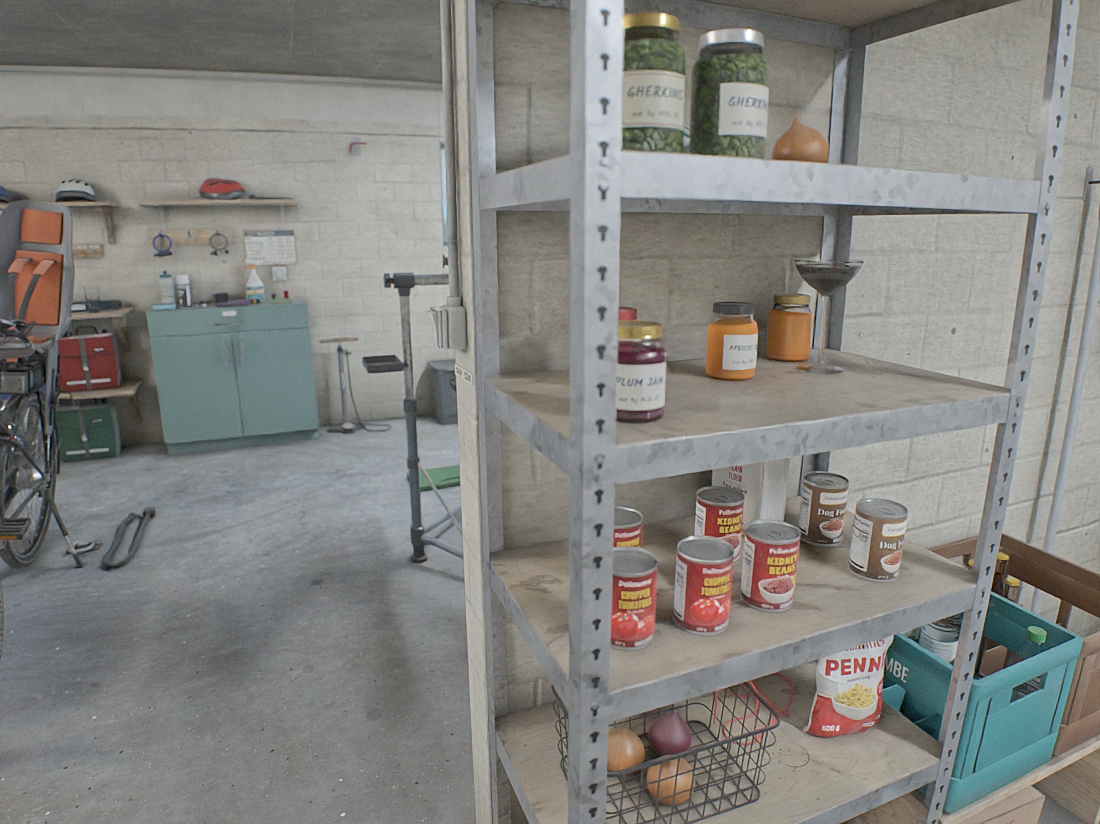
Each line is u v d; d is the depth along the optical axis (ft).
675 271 3.714
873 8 3.380
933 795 3.583
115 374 12.730
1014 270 4.763
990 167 4.442
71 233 8.620
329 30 10.450
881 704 3.727
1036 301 2.935
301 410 13.814
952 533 5.177
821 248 4.053
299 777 5.259
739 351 3.238
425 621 7.501
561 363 3.586
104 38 10.316
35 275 8.248
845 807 3.291
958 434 4.929
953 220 4.418
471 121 3.098
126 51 11.128
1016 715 3.677
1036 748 3.880
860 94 3.771
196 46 11.050
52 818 4.749
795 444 2.583
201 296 13.664
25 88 11.711
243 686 6.352
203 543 9.362
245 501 10.873
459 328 3.428
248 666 6.659
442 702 6.175
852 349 4.332
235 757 5.449
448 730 5.815
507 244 3.329
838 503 3.635
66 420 12.508
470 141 3.148
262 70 12.889
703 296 3.818
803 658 2.891
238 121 13.175
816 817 3.218
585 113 1.980
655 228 3.608
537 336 3.500
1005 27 4.220
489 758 4.014
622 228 3.537
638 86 2.266
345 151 14.051
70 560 8.791
